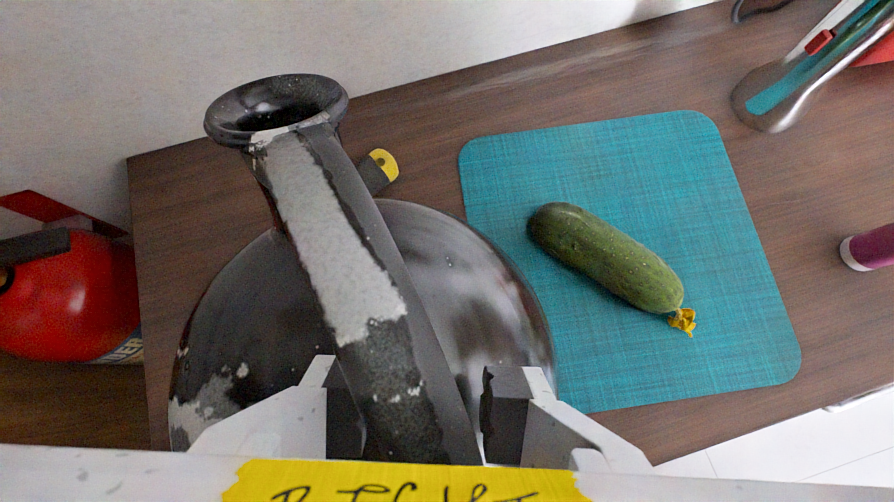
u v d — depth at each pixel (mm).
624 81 450
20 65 311
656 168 417
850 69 450
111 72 338
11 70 312
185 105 393
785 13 473
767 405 354
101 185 463
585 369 362
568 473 61
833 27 335
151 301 388
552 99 444
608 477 61
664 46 462
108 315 441
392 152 429
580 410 353
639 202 407
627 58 458
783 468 1070
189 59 348
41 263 412
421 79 455
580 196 409
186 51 341
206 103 398
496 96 446
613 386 358
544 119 437
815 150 423
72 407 573
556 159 421
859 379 359
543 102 443
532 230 380
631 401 354
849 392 356
